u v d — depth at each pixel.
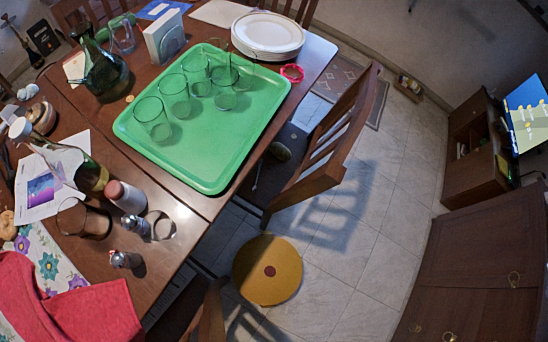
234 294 1.031
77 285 0.348
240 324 0.966
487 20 1.007
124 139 0.483
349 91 0.619
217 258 1.100
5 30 1.060
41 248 0.360
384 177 1.427
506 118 1.114
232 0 0.836
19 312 0.273
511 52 1.015
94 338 0.305
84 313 0.323
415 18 1.423
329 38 2.034
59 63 0.595
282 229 1.207
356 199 1.333
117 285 0.366
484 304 0.569
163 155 0.500
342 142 0.416
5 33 1.075
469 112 1.454
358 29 1.847
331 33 2.048
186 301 0.622
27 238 0.359
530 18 0.726
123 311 0.345
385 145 1.544
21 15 1.128
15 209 0.367
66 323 0.302
